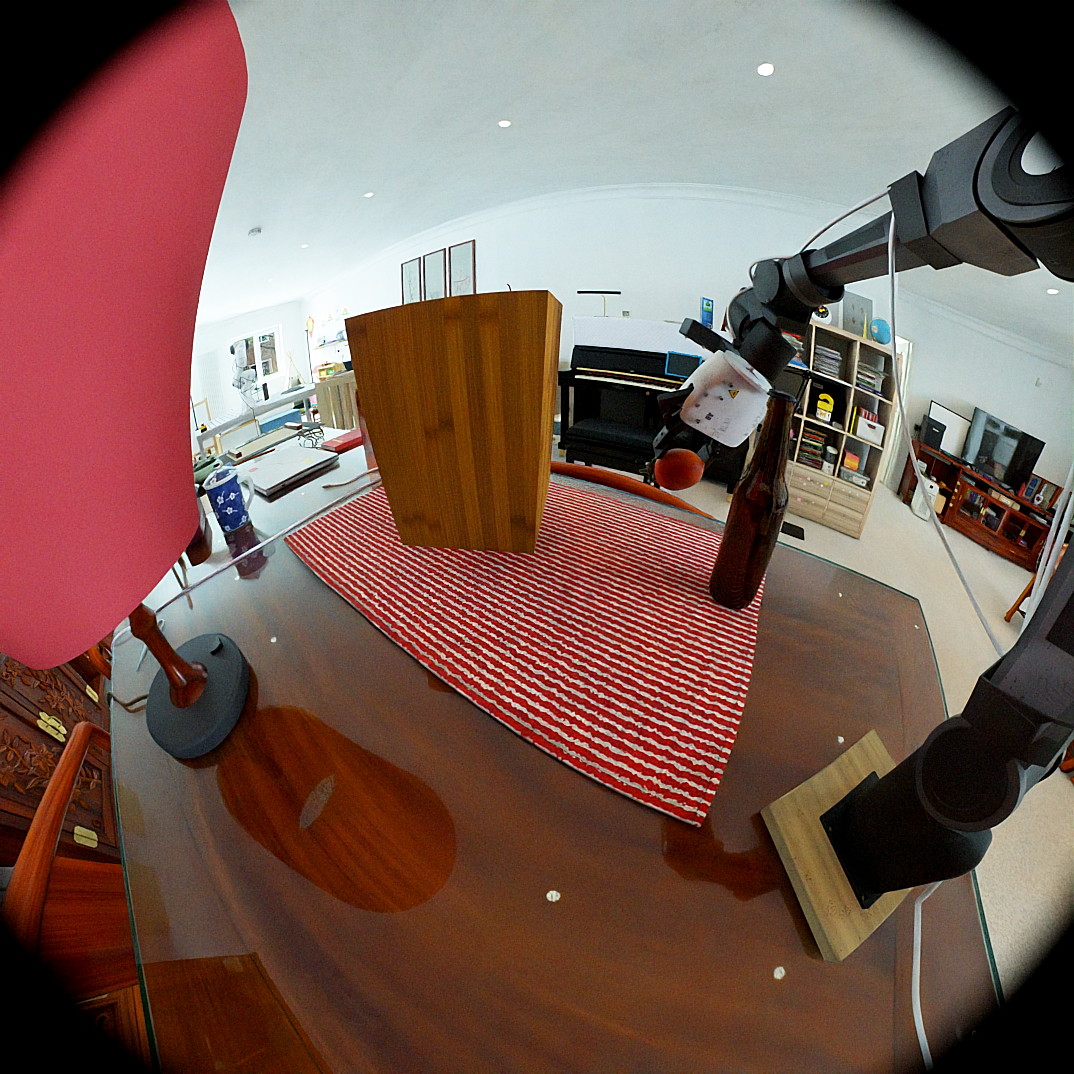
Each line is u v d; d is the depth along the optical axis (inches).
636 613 14.68
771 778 8.30
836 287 7.44
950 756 2.60
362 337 12.38
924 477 88.04
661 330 89.11
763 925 4.14
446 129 37.68
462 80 21.70
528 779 9.38
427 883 6.32
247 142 19.81
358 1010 2.47
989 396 55.72
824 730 9.21
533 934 5.17
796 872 4.83
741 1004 2.39
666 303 95.66
